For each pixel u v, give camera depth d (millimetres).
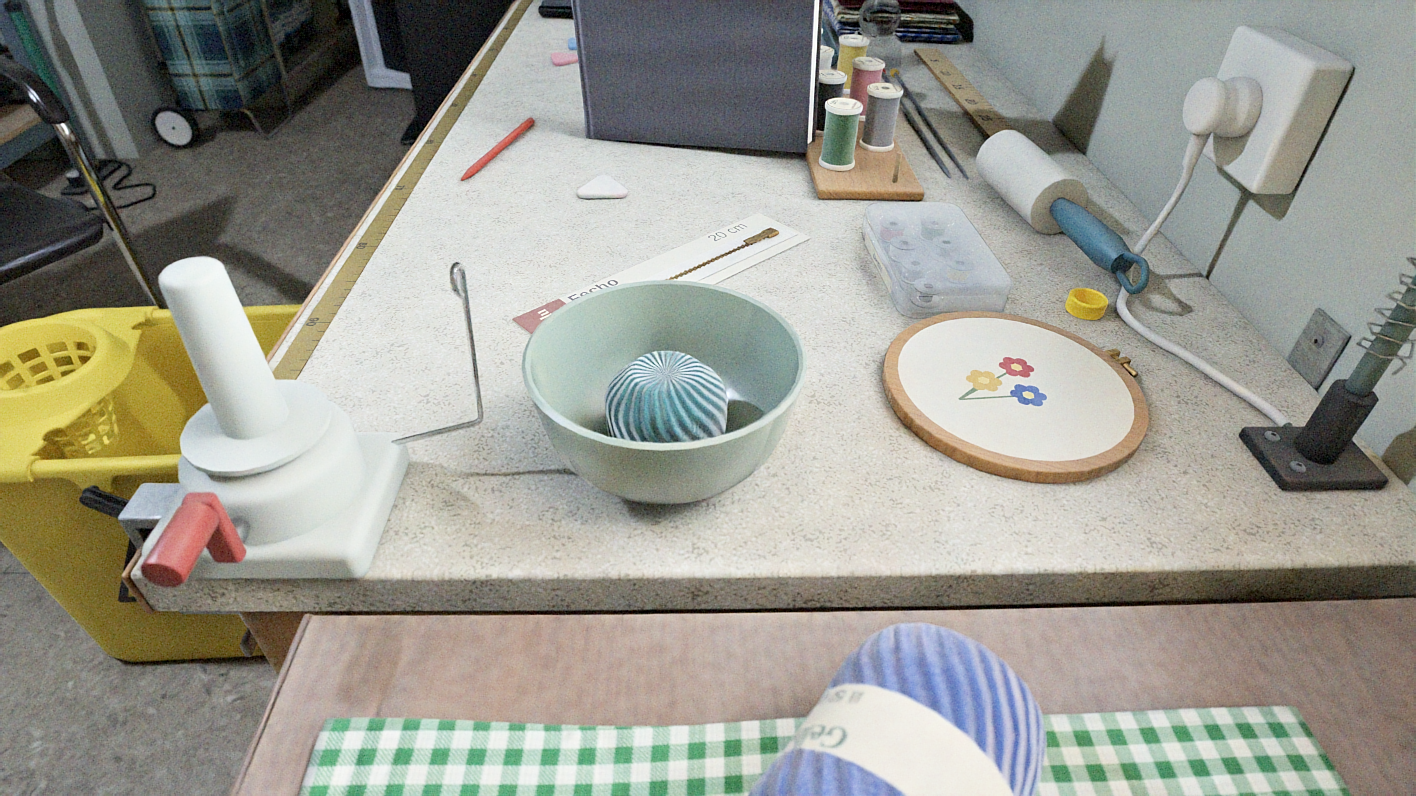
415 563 353
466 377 459
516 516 377
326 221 2214
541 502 385
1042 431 423
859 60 756
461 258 565
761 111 693
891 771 213
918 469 410
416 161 694
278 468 323
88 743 1037
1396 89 418
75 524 927
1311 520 389
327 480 334
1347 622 341
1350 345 452
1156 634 335
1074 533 379
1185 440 434
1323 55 451
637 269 557
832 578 359
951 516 385
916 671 238
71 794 984
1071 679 317
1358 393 386
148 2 2315
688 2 649
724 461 334
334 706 299
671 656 321
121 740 1043
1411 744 297
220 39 2398
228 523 302
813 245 595
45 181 2384
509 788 275
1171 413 452
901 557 365
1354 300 449
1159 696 312
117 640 1084
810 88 674
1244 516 390
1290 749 293
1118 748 292
